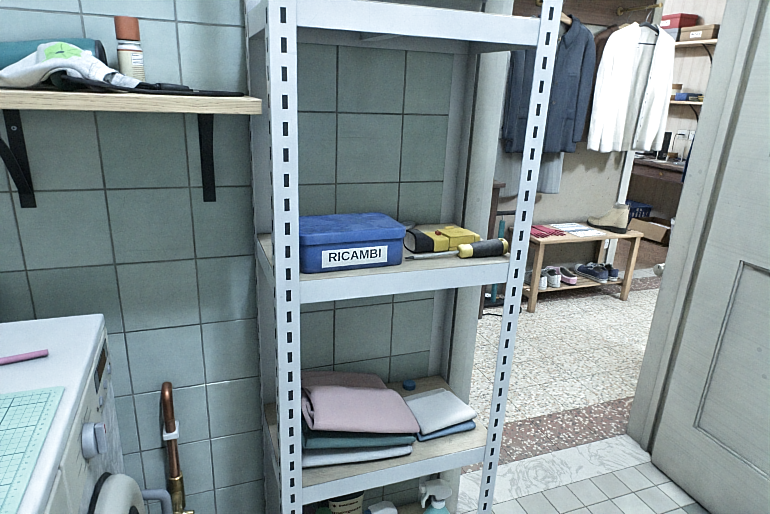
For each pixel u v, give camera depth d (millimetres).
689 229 1681
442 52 1097
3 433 593
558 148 2880
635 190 5395
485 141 1186
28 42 789
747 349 1488
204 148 917
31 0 833
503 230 3005
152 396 1118
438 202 1212
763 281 1432
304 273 862
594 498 1675
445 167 1189
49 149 907
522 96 2697
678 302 1726
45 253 957
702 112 1608
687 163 1744
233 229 1064
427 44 1080
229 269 1088
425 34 777
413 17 763
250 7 945
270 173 783
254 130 1016
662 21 4705
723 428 1576
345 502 1284
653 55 2923
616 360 2561
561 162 3020
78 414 681
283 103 735
